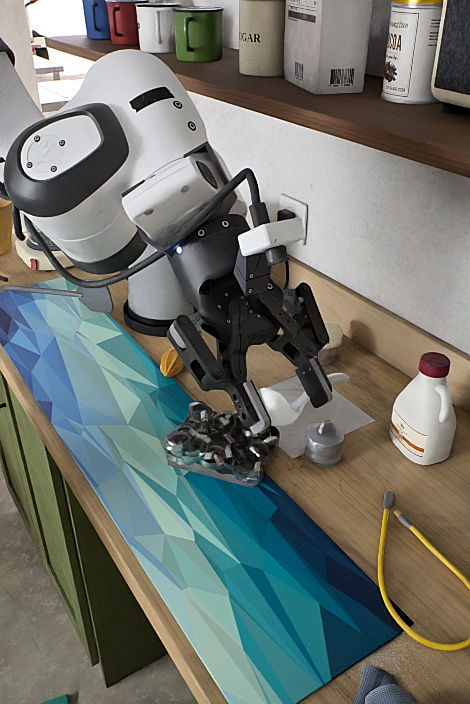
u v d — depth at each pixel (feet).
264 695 2.034
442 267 3.217
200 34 3.522
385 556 2.516
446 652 2.169
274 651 2.162
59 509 3.980
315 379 1.693
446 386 2.799
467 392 3.245
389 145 2.196
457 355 3.231
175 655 2.206
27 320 4.132
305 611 2.294
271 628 2.236
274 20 3.035
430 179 3.116
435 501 2.767
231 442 2.923
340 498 2.785
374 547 2.554
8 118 2.132
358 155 3.487
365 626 2.241
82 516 4.065
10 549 6.267
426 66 2.505
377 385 3.513
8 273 4.771
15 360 3.724
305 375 1.725
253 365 3.689
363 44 2.691
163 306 3.892
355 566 2.461
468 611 2.304
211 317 1.631
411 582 2.411
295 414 1.634
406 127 2.238
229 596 2.348
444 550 2.540
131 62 1.764
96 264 2.060
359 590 2.368
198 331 1.592
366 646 2.177
